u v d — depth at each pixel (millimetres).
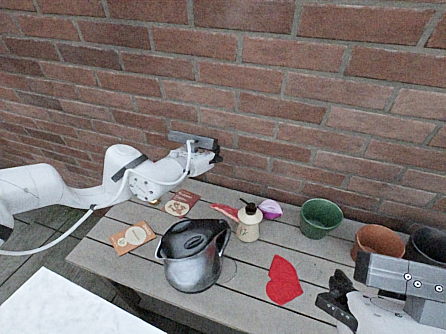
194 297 691
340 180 781
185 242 576
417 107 553
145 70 733
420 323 213
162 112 831
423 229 726
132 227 849
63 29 727
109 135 1028
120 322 766
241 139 797
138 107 852
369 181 744
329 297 269
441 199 702
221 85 685
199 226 605
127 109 881
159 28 627
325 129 674
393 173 695
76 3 653
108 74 791
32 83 953
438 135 580
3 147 1477
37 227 1706
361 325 223
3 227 352
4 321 770
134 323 764
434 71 495
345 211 872
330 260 763
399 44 485
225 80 669
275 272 732
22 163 1553
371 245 783
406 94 542
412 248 693
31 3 701
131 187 542
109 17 653
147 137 948
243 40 580
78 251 792
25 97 1034
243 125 757
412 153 635
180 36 623
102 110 927
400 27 465
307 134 702
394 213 801
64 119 1051
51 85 924
